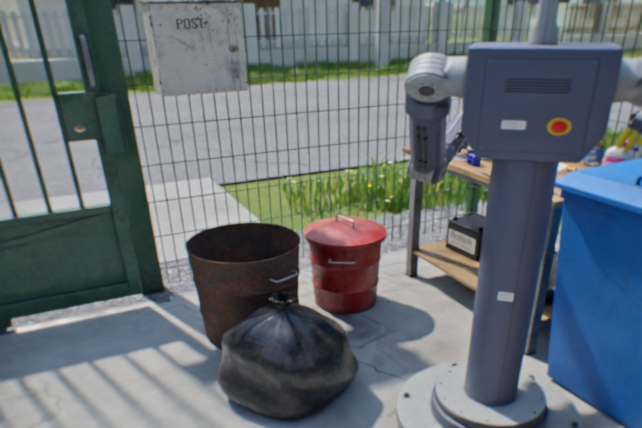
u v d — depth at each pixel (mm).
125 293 2490
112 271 2440
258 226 2335
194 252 2216
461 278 2428
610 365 1745
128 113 2268
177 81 2168
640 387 1673
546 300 2192
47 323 2414
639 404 1695
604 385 1791
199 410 1886
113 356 2185
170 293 2660
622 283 1614
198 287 2114
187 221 3543
